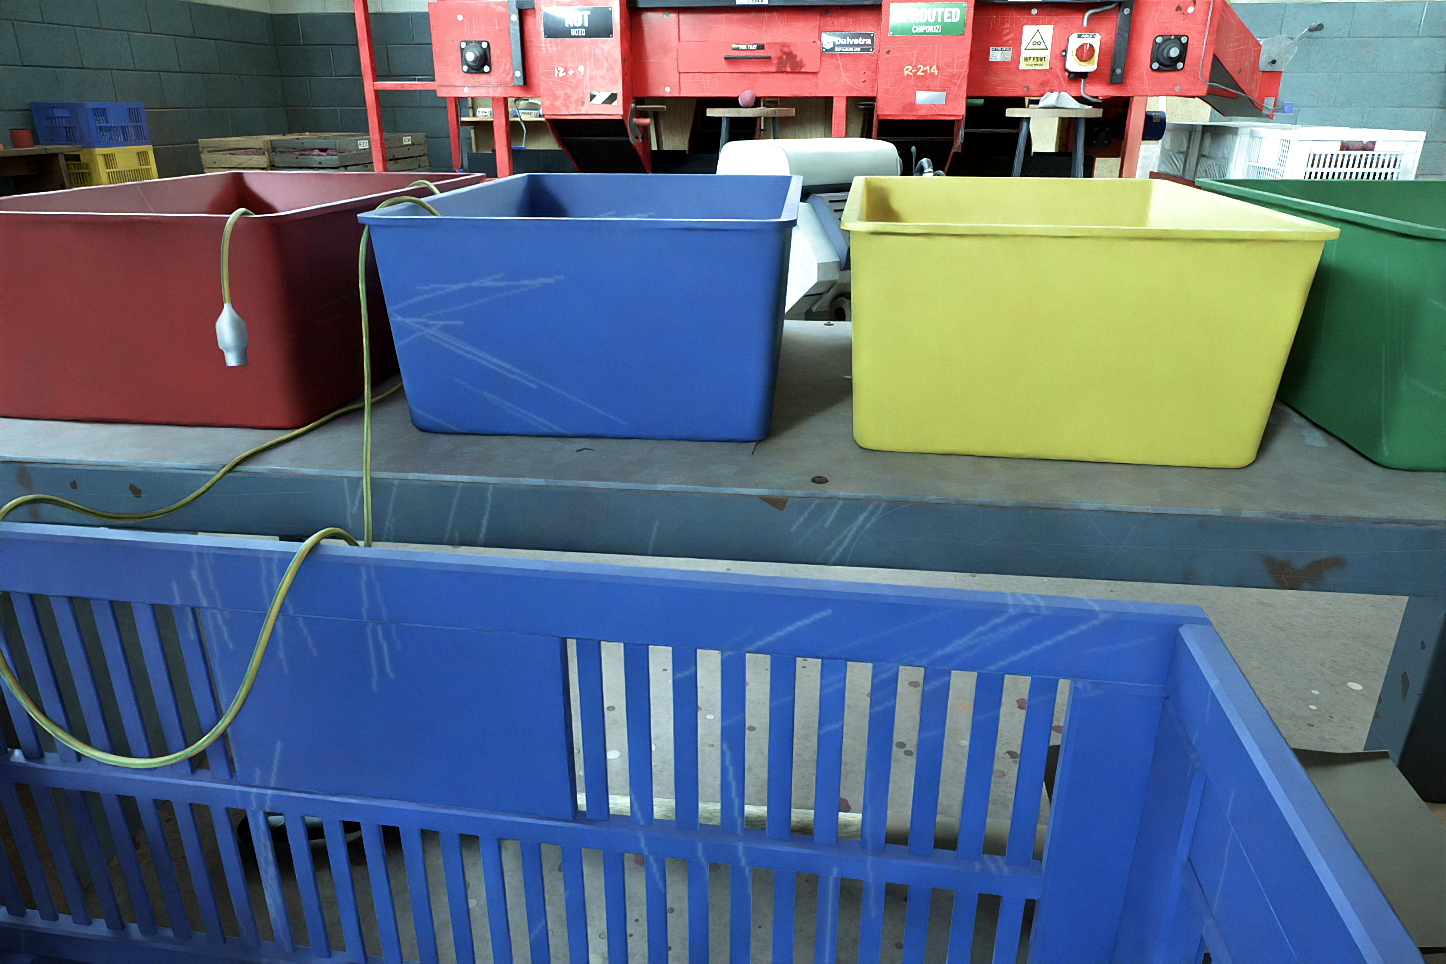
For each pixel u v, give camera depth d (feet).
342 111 22.267
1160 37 10.865
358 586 1.187
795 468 1.739
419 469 1.735
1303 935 0.720
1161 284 1.603
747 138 14.742
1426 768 3.038
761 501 1.658
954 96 10.803
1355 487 1.652
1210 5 10.750
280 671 1.268
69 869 1.487
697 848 1.260
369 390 1.804
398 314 1.806
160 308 1.844
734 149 6.594
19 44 15.097
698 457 1.792
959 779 3.232
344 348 2.057
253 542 1.216
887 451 1.822
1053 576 1.645
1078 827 1.153
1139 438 1.719
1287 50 11.453
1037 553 1.632
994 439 1.762
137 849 2.933
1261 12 19.373
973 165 12.686
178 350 1.878
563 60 11.158
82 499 1.823
